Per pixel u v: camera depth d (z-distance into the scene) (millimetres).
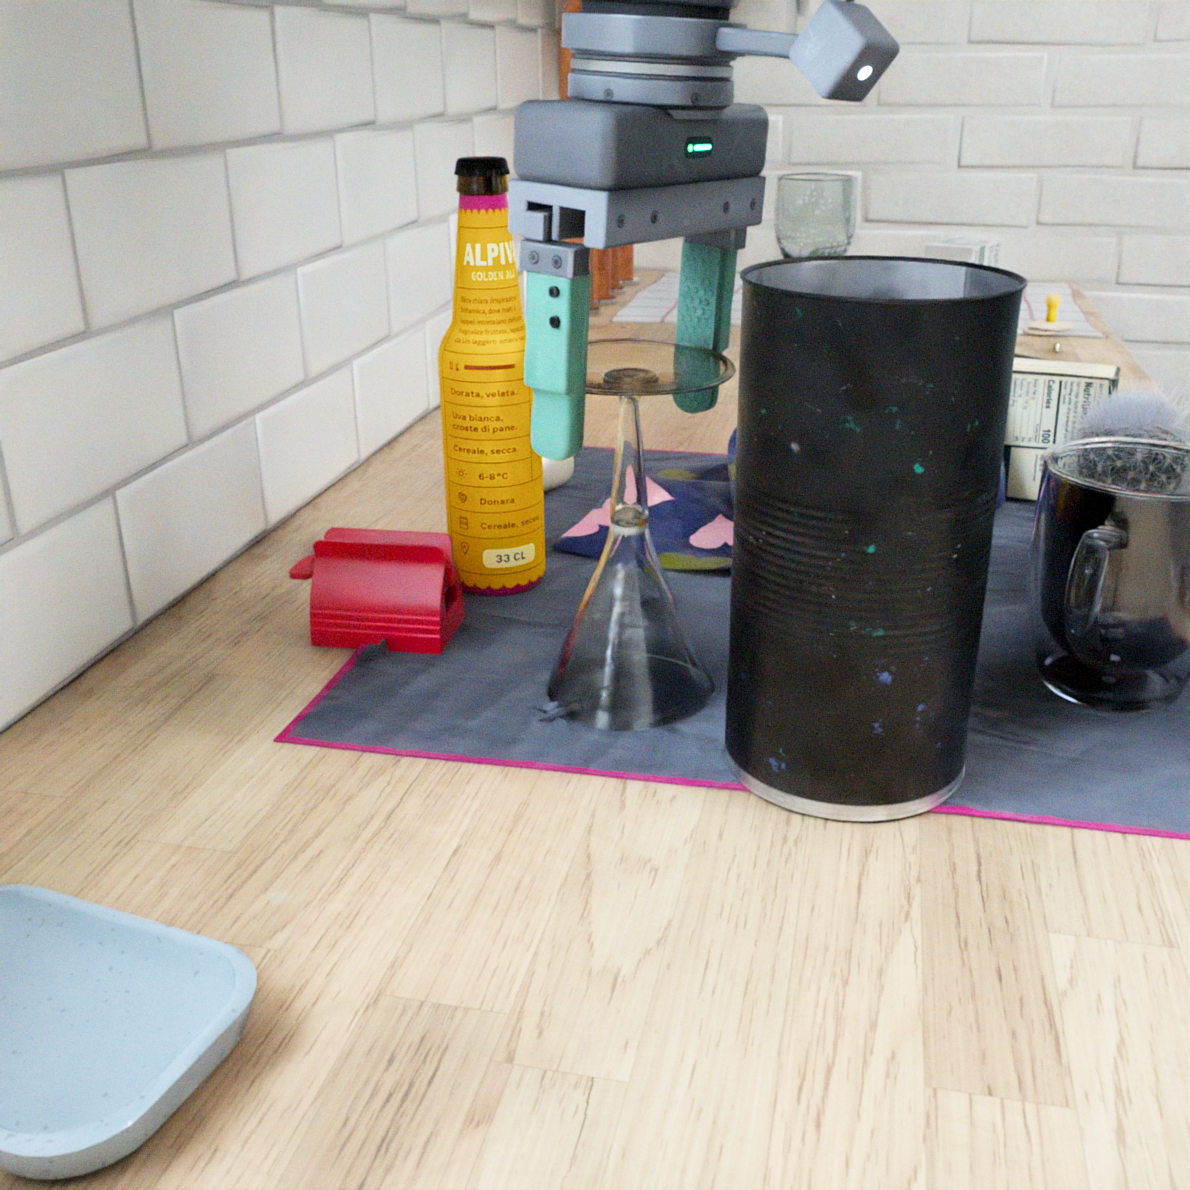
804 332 424
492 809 498
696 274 546
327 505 843
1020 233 1687
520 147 459
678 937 424
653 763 528
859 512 438
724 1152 340
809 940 422
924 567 446
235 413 737
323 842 477
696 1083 363
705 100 460
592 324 1422
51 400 570
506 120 1206
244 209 728
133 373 632
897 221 1713
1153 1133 344
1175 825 482
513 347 643
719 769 522
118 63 598
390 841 478
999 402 439
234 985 379
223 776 522
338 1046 378
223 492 731
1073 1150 339
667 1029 384
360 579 627
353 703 579
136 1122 329
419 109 981
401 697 584
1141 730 550
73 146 570
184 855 470
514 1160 338
